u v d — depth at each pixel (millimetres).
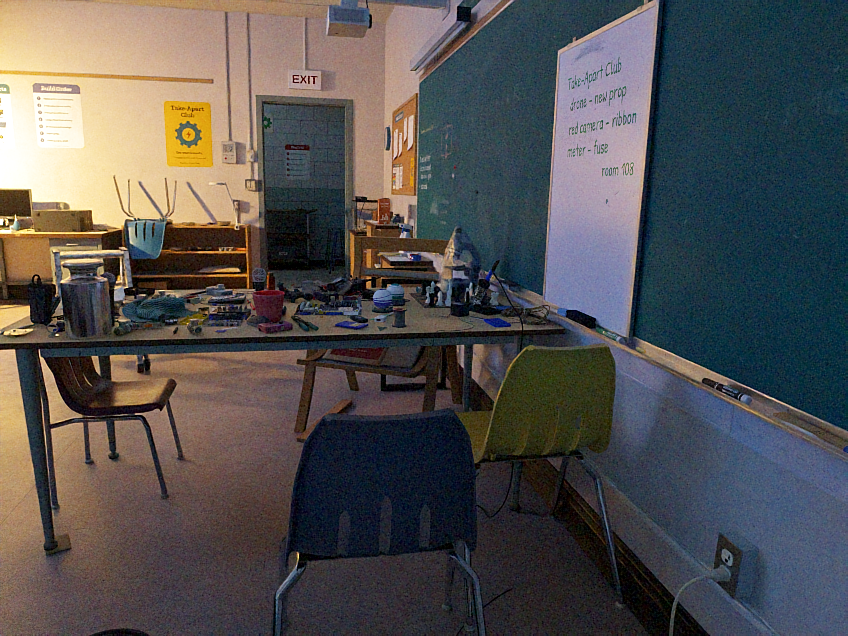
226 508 2168
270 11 5845
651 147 1547
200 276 5925
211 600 1676
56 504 2129
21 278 5968
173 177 6078
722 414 1299
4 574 1750
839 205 1002
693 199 1385
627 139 1632
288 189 8825
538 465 2340
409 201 5036
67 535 1955
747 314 1222
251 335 1799
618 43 1664
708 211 1335
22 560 1820
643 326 1602
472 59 3113
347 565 1856
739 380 1248
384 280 3362
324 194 8948
